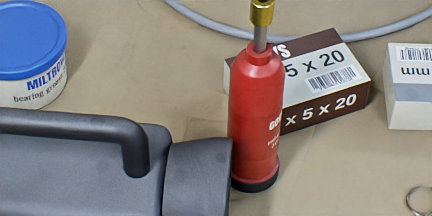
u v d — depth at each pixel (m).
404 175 0.726
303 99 0.734
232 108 0.657
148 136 0.649
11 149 0.640
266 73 0.628
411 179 0.723
